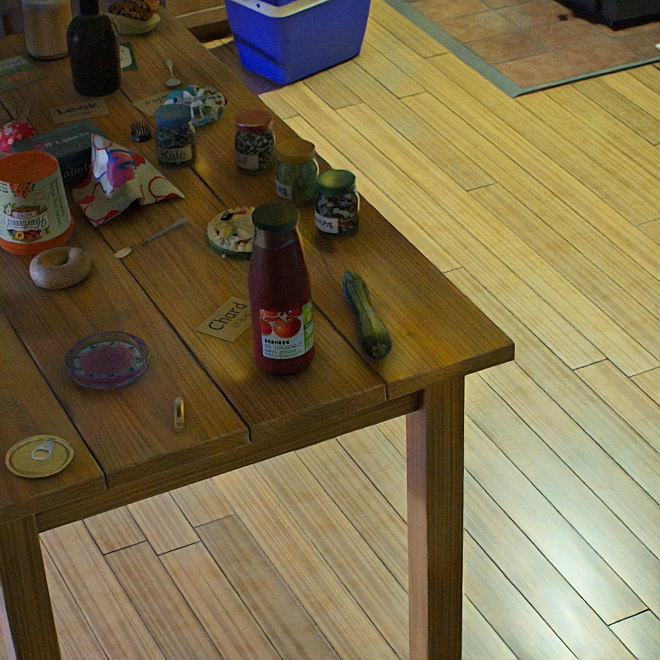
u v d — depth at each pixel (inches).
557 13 190.23
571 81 177.52
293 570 121.19
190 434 85.45
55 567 121.86
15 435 85.70
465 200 159.57
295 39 174.83
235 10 176.35
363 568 121.22
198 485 128.58
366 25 181.40
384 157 166.18
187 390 88.26
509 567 120.97
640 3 185.66
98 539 124.09
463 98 175.46
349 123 171.73
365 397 88.17
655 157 165.38
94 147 102.84
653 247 152.77
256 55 178.30
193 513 126.11
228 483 128.71
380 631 116.33
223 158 106.87
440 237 154.64
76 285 96.12
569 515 125.07
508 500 126.50
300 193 101.46
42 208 97.28
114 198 101.24
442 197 160.07
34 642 89.61
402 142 168.42
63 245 99.44
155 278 96.45
